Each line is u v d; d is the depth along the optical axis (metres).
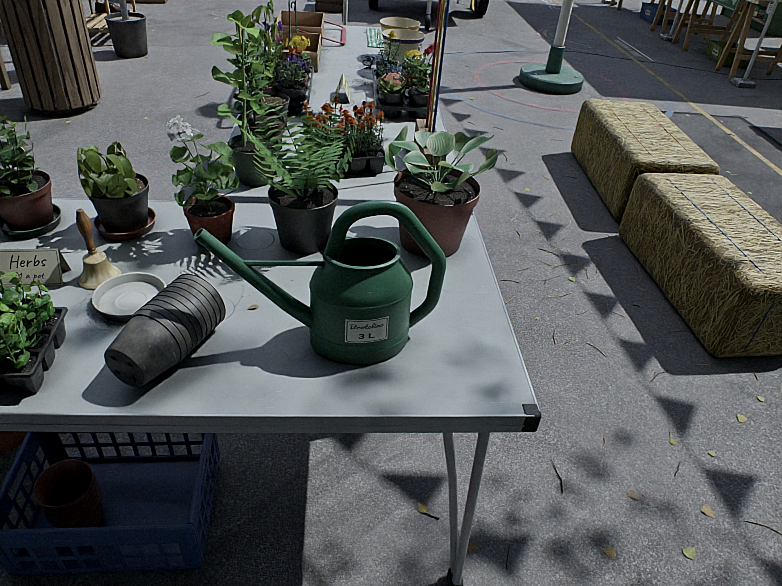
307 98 1.939
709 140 3.964
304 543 1.489
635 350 2.174
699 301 2.204
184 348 0.956
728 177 3.494
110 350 0.895
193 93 3.983
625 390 2.004
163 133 3.428
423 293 1.209
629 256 2.696
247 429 0.941
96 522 1.431
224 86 4.132
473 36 5.757
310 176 1.161
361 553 1.479
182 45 4.872
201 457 1.439
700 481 1.721
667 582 1.466
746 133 4.137
